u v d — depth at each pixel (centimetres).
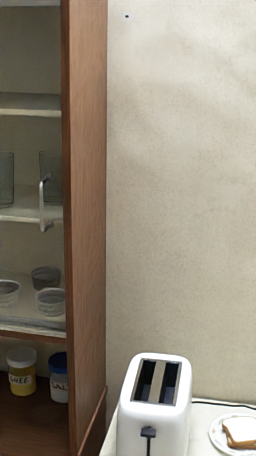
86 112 121.8
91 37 120.3
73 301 124.4
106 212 149.7
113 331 161.0
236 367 157.3
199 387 161.7
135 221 148.9
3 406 155.4
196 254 148.6
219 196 142.4
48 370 167.7
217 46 130.8
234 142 137.3
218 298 151.5
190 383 137.4
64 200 116.7
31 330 129.1
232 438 141.0
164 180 143.8
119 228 150.4
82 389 138.7
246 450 141.1
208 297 152.0
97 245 141.9
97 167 135.3
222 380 159.5
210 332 155.3
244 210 142.3
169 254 150.1
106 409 170.5
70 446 137.9
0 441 142.3
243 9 127.0
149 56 134.5
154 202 146.2
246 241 144.9
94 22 121.5
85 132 122.4
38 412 153.5
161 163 142.5
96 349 150.3
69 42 106.1
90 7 117.4
